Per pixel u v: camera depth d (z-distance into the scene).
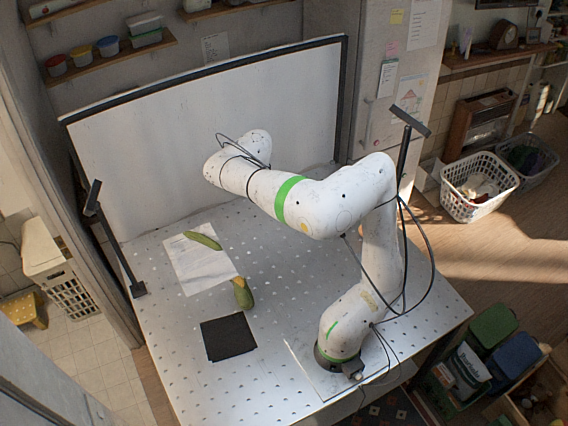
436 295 1.471
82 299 2.241
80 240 1.578
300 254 1.612
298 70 1.530
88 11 1.631
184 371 1.295
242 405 1.219
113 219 1.563
